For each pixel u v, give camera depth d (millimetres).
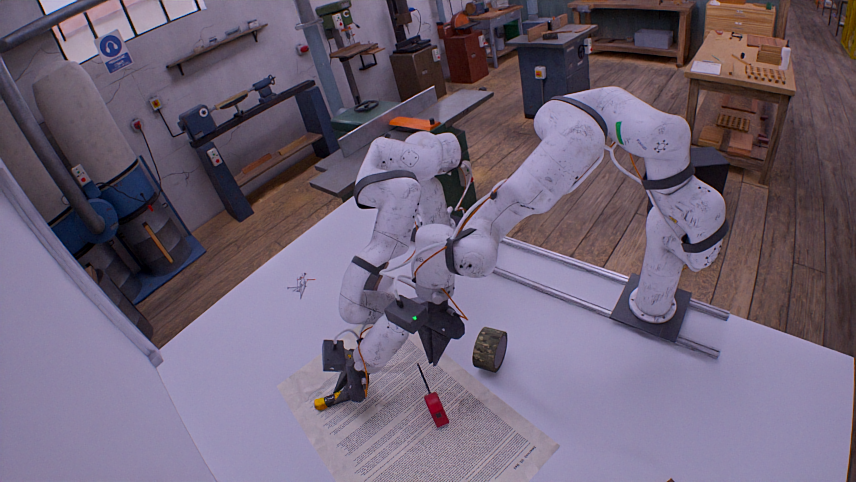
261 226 3452
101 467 406
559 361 896
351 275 786
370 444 826
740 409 673
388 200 800
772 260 1906
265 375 1038
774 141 2204
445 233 675
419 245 680
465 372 932
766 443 599
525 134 3764
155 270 3082
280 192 3919
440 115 2296
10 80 1572
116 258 2814
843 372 634
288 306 1251
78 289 895
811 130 2852
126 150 2622
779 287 1755
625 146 577
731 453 612
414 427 841
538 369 893
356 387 822
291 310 1233
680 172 607
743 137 2589
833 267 1722
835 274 1683
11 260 554
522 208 677
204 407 978
